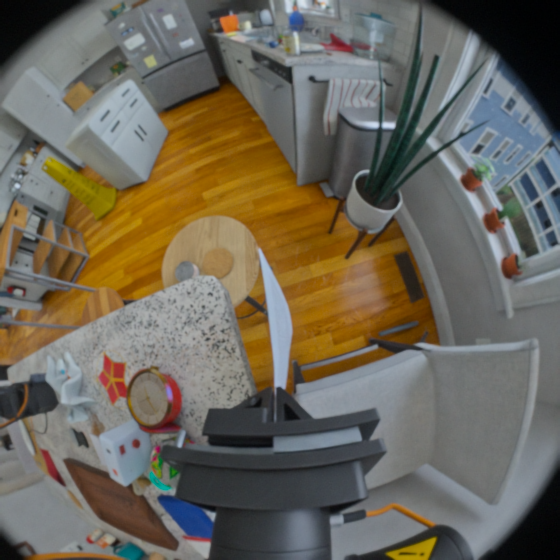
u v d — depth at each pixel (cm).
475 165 31.9
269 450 7.7
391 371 43.6
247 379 24.9
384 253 109.1
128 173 135.0
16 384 21.7
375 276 108.6
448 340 84.8
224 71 156.3
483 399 20.2
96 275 149.7
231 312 27.8
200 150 147.6
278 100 72.6
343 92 49.0
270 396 12.0
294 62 38.0
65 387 24.2
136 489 20.8
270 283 23.8
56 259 136.6
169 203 143.1
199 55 102.6
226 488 5.8
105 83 106.9
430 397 38.9
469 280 61.4
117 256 146.6
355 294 109.6
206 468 6.7
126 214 152.4
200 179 141.1
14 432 39.6
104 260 149.8
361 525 28.5
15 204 71.0
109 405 28.2
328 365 107.1
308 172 112.4
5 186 89.2
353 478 5.2
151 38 56.5
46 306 168.6
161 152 158.7
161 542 20.2
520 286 28.2
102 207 152.4
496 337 45.4
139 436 23.4
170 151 155.9
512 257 30.0
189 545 20.7
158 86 128.5
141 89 129.7
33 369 36.3
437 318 93.9
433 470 34.1
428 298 99.6
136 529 22.7
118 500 24.8
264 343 115.4
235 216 129.9
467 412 24.4
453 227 62.9
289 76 46.9
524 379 9.9
